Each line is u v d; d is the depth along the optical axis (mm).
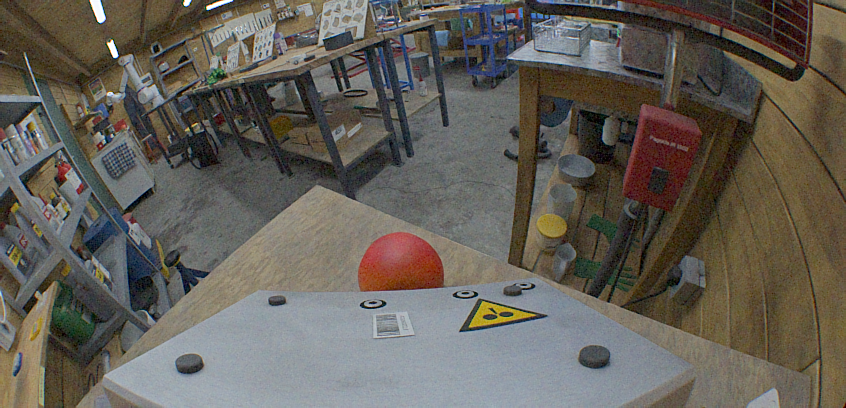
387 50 1531
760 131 177
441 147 2032
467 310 72
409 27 1572
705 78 324
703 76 333
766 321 103
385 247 184
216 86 2016
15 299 339
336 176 2040
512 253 897
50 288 436
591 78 438
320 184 2007
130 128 3800
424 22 1658
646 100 376
